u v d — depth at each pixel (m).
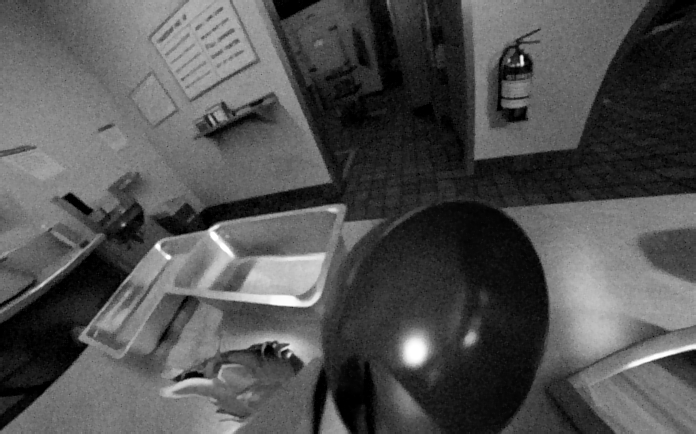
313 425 0.065
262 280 0.420
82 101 1.688
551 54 1.057
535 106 1.283
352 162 2.720
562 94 1.180
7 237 1.315
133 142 2.135
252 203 2.711
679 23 2.182
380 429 0.053
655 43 2.563
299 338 0.308
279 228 0.393
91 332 0.411
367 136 3.209
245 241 0.449
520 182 1.537
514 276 0.110
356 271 0.072
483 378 0.108
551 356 0.191
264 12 1.238
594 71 1.051
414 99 2.990
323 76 4.990
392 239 0.110
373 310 0.121
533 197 1.395
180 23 1.337
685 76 1.792
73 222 1.631
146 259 0.562
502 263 0.113
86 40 1.541
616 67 1.015
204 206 3.005
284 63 1.473
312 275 0.386
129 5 1.301
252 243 0.447
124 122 2.035
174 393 0.174
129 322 0.470
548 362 0.188
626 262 0.218
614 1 0.876
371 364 0.092
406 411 0.054
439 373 0.118
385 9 5.222
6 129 1.344
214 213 3.065
